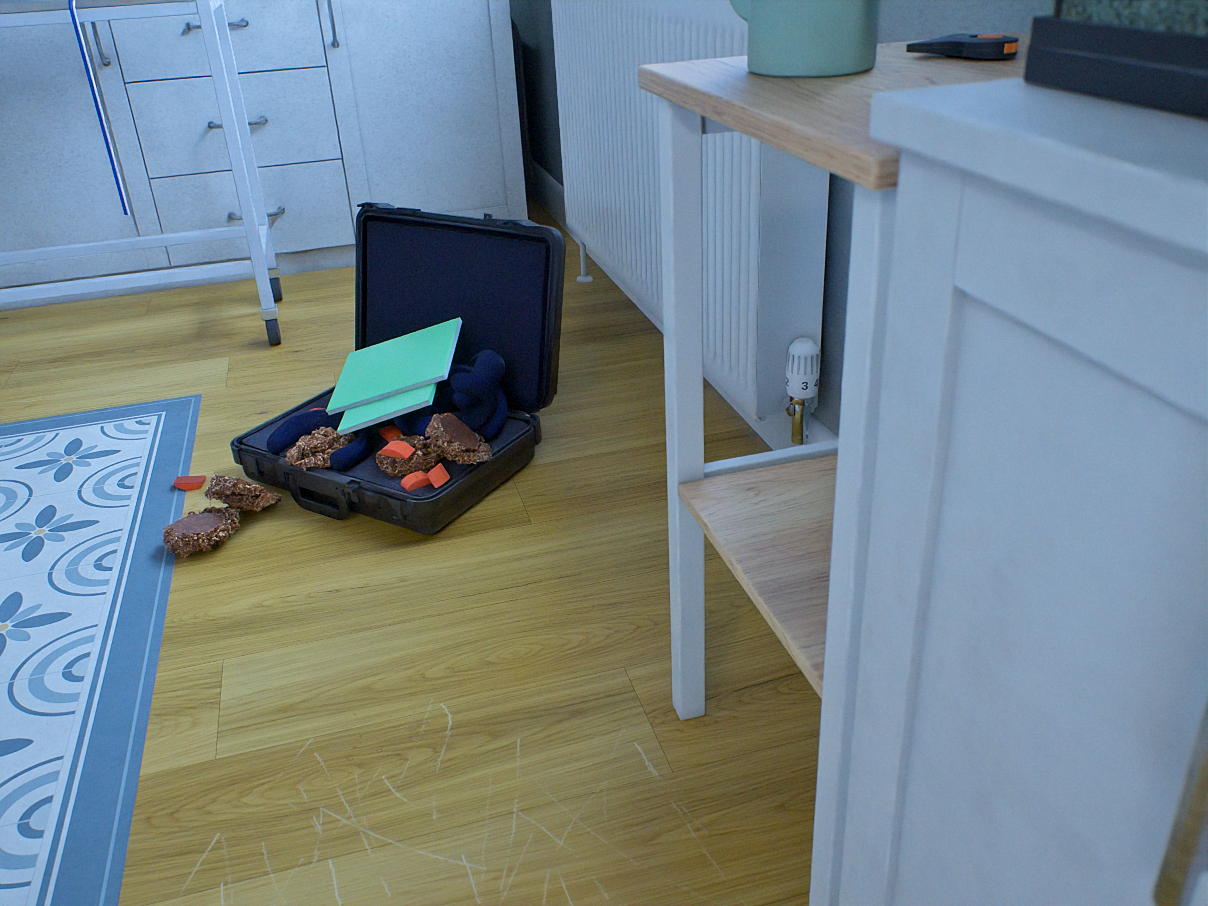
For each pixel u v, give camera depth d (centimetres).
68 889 105.3
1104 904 46.1
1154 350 36.6
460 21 270.3
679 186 93.4
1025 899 52.4
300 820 112.1
